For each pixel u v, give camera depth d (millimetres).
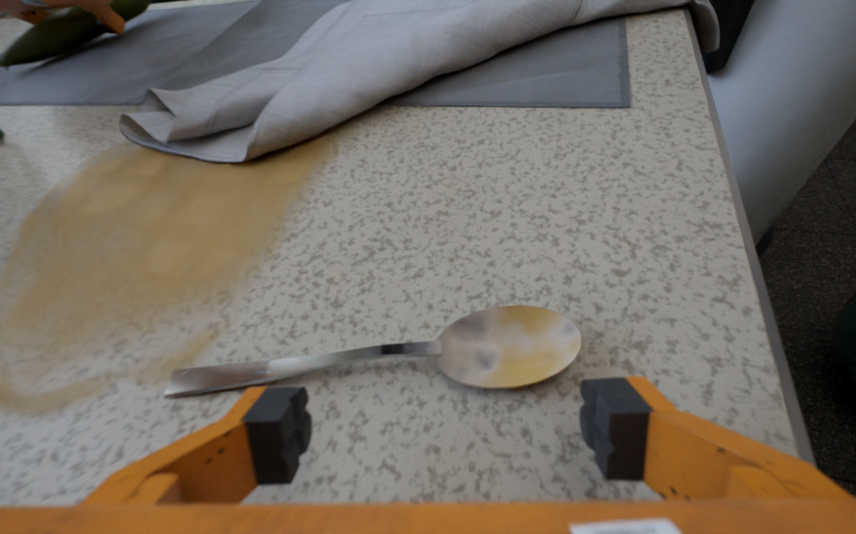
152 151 265
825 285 899
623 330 133
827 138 683
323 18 360
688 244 150
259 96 248
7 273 209
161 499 66
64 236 220
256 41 361
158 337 165
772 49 592
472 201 185
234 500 87
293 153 235
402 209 189
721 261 143
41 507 57
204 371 146
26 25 557
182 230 206
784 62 595
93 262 202
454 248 168
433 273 162
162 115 264
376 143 228
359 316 155
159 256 196
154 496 66
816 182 1083
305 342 151
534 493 108
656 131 194
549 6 258
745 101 657
